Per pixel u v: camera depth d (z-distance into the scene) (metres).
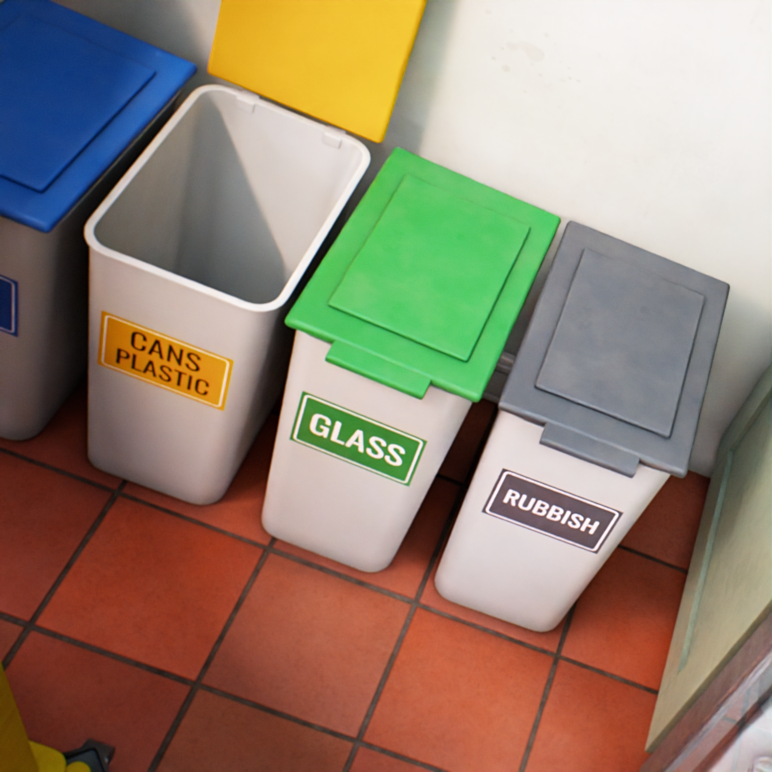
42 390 1.653
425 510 1.871
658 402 1.540
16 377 1.605
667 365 1.582
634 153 1.693
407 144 1.747
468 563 1.714
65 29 1.575
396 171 1.628
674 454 1.505
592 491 1.558
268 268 1.818
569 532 1.625
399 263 1.529
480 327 1.512
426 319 1.491
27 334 1.545
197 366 1.529
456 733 1.681
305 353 1.474
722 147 1.663
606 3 1.553
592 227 1.789
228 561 1.714
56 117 1.479
